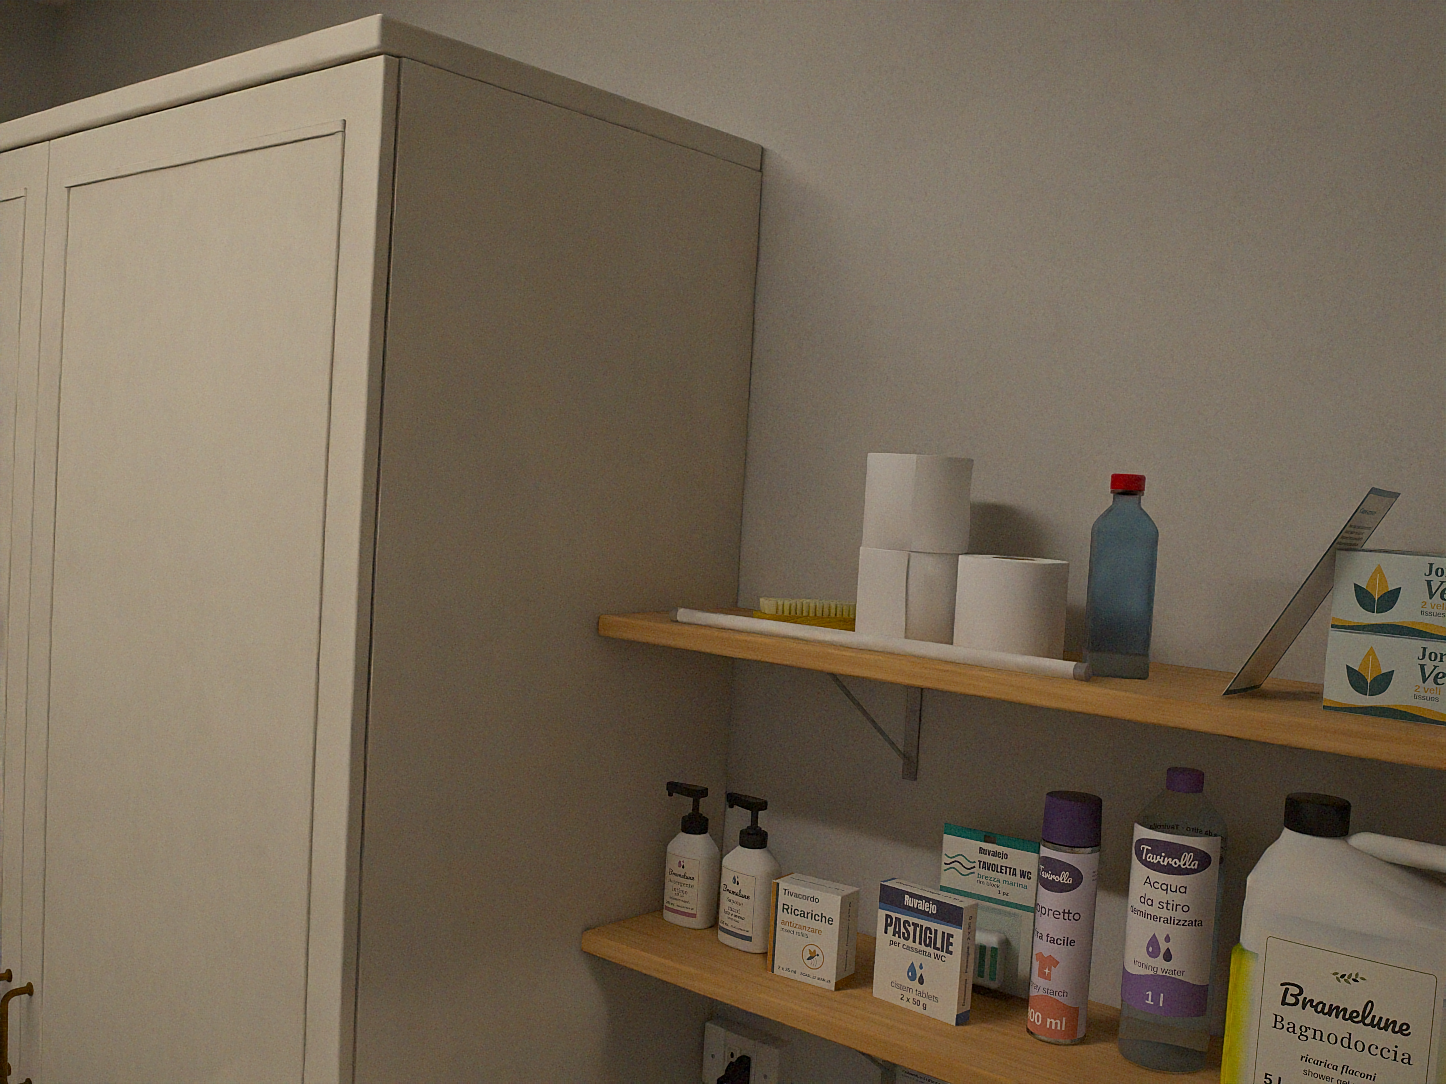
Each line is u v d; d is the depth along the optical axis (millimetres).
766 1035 1734
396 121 1334
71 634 1708
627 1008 1670
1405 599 1108
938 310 1591
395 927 1397
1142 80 1436
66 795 1717
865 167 1655
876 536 1438
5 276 1835
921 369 1605
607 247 1555
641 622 1540
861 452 1657
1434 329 1258
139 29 2757
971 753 1562
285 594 1411
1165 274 1421
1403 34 1274
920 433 1606
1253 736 1115
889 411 1633
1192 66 1402
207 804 1505
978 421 1558
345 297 1349
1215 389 1388
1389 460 1283
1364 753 1061
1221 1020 1380
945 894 1403
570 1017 1597
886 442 1635
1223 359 1383
